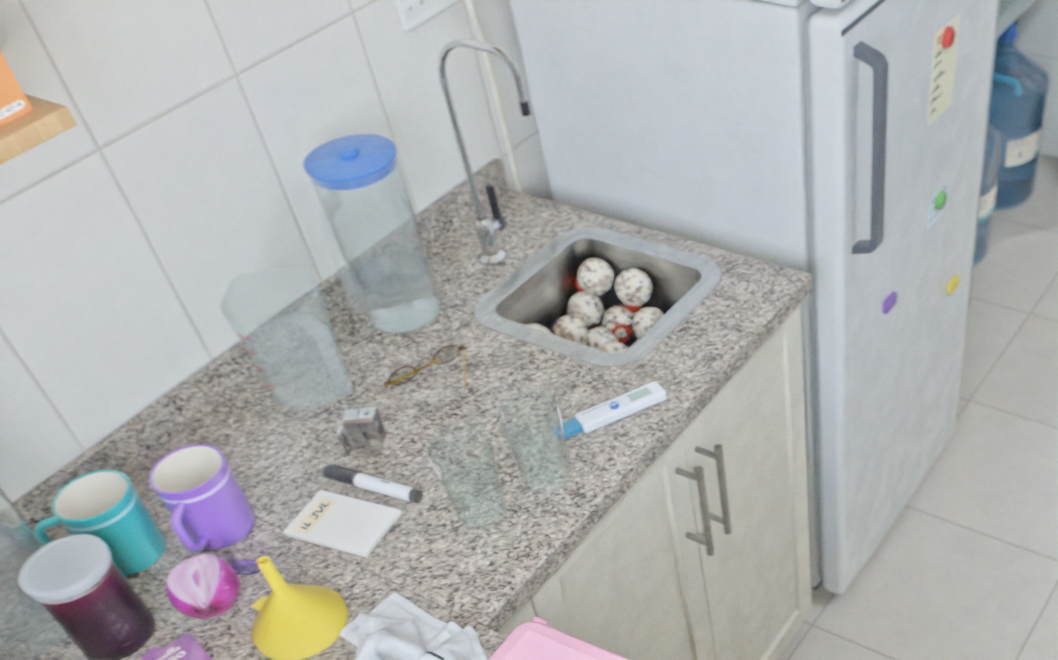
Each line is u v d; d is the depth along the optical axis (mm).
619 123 1698
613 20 1574
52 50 1161
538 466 1358
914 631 2247
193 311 1410
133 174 1281
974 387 2742
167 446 1419
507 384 1467
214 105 1337
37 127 981
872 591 2323
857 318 1794
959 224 2066
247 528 1300
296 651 1170
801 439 1837
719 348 1496
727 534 1615
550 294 1686
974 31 1796
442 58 1433
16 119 983
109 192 1265
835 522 2098
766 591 1965
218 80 1331
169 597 1183
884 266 1816
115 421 1371
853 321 1784
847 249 1664
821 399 1888
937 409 2365
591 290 1693
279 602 1160
